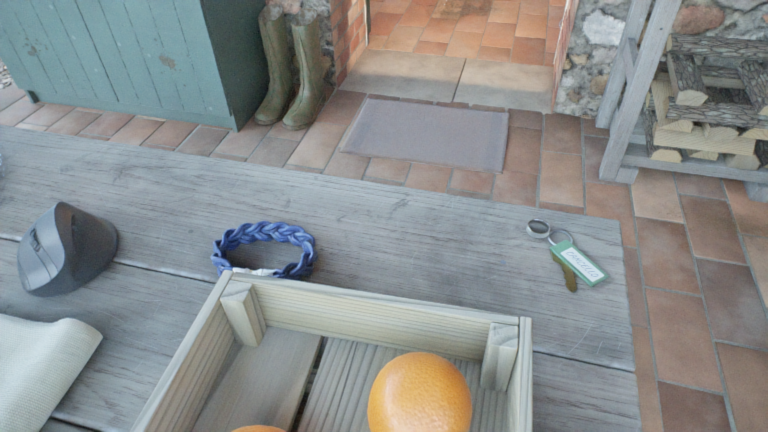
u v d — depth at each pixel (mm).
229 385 361
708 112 1494
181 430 322
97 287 448
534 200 1642
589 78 1902
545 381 373
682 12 1665
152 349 400
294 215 512
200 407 343
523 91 2157
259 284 358
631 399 361
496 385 347
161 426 299
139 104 1983
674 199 1631
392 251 472
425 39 2561
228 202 529
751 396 1139
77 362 375
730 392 1147
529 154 1826
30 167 582
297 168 1799
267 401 352
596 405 358
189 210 521
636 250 1473
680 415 1112
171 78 1852
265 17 1963
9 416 337
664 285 1376
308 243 449
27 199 540
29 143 618
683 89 1469
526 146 1863
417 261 462
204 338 336
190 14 1650
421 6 2888
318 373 366
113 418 360
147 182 557
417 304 341
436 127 1961
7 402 342
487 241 479
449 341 356
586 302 424
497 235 484
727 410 1121
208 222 507
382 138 1915
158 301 435
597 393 365
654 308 1321
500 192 1676
